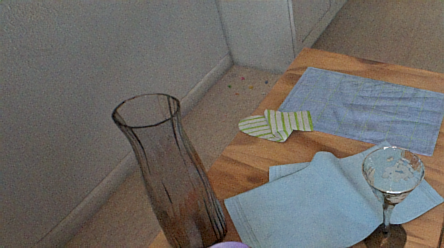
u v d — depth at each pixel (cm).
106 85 140.4
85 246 138.8
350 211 56.3
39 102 121.0
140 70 153.7
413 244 54.5
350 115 71.6
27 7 115.6
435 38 240.2
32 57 117.6
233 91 199.0
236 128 181.4
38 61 118.9
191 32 176.4
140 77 154.6
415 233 55.7
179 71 175.6
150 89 161.4
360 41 234.6
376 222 53.6
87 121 136.7
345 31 241.5
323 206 57.3
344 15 254.6
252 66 211.0
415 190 60.2
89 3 128.9
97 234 142.2
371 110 72.7
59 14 121.9
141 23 148.5
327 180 59.3
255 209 56.7
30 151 121.7
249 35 196.1
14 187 120.4
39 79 119.8
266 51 200.8
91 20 130.2
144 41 151.9
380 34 240.8
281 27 187.4
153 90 163.2
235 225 54.9
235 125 182.7
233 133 179.1
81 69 130.3
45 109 122.8
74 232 141.4
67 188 135.7
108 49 137.8
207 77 194.7
